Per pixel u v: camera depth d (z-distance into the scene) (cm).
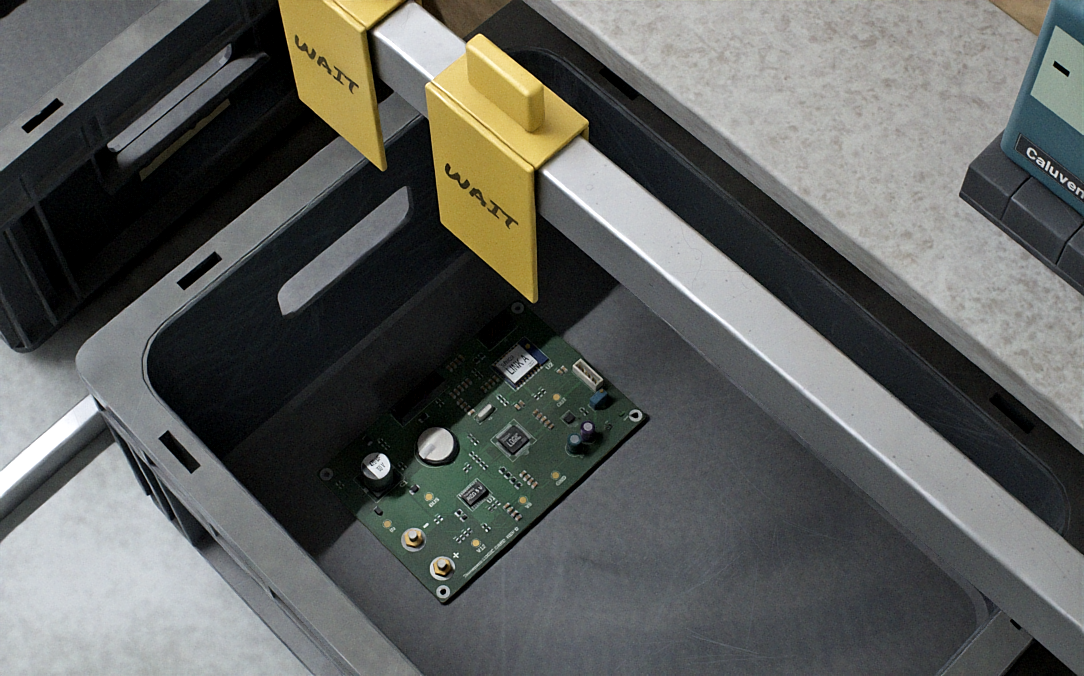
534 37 89.3
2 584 93.8
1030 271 58.8
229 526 77.2
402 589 91.8
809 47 63.1
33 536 95.1
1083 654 53.8
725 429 95.9
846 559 92.3
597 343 98.3
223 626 92.7
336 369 97.7
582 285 100.0
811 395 56.8
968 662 74.0
